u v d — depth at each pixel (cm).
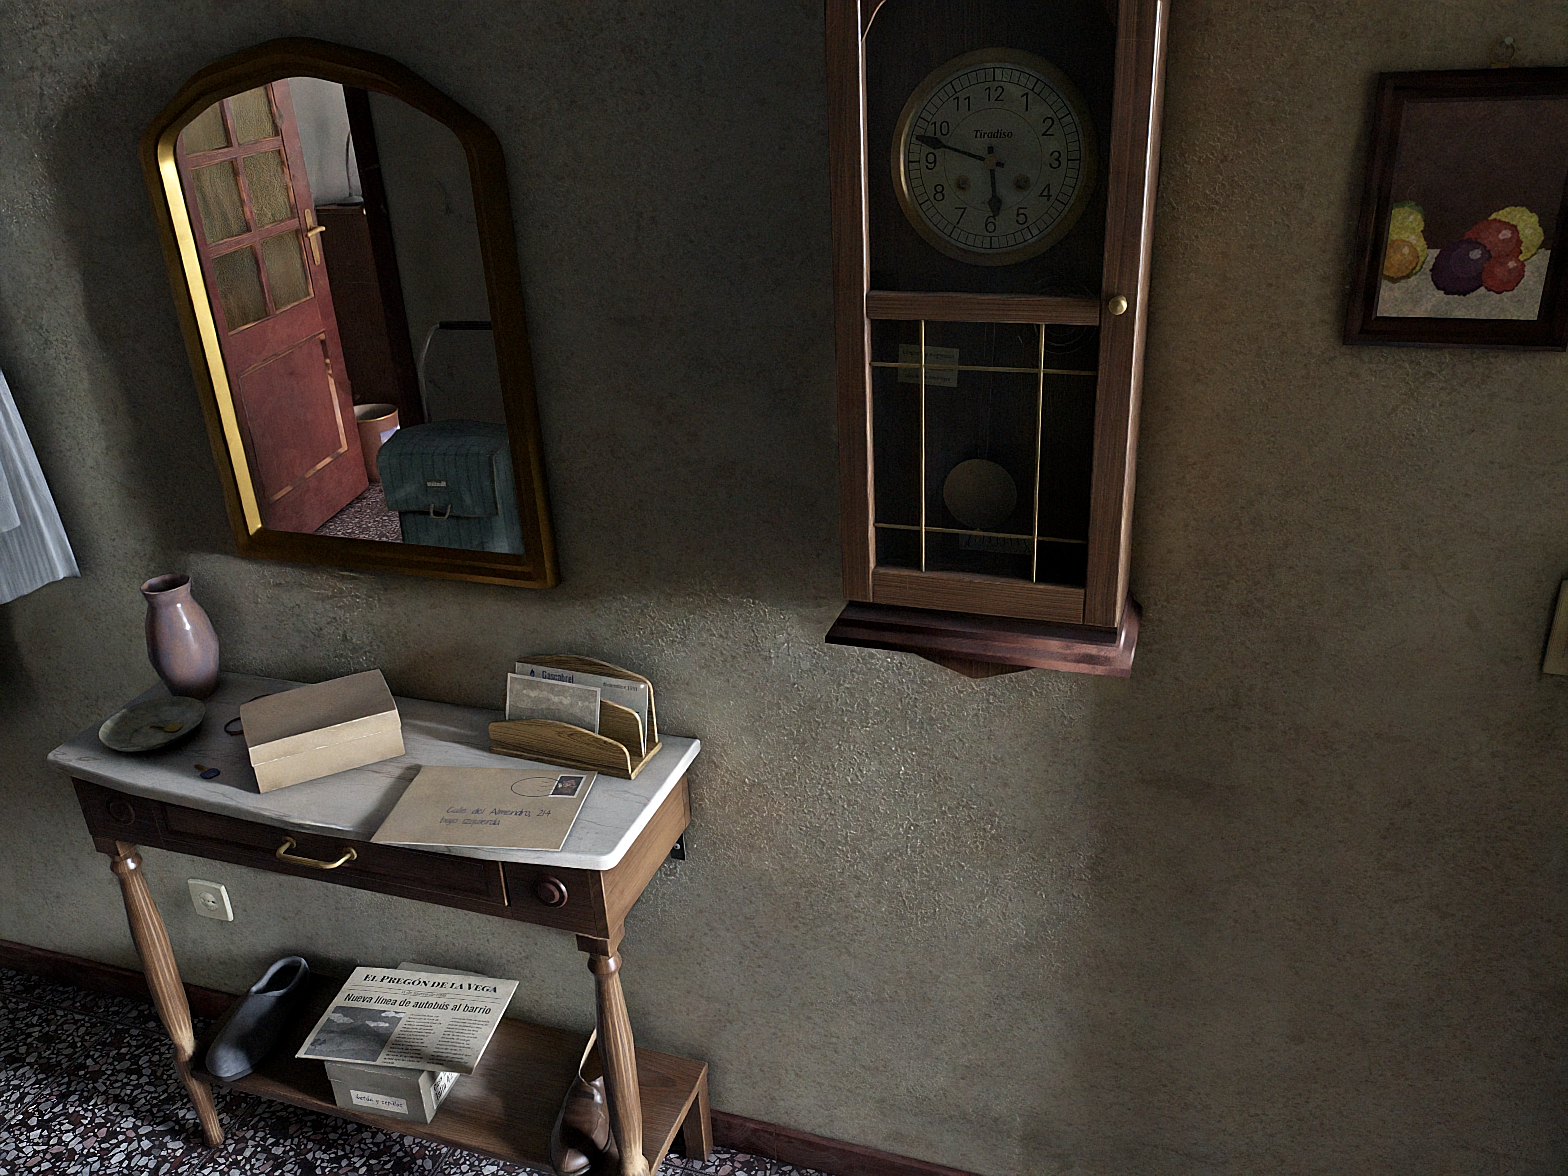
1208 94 128.6
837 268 133.6
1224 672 153.6
